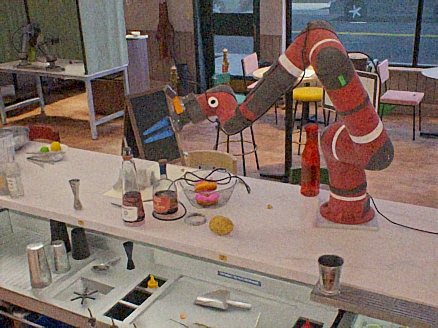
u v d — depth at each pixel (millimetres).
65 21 7171
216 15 8265
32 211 2309
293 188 2377
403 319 1535
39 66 6697
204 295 2203
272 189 2375
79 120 7450
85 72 6282
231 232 2020
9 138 2626
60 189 2460
